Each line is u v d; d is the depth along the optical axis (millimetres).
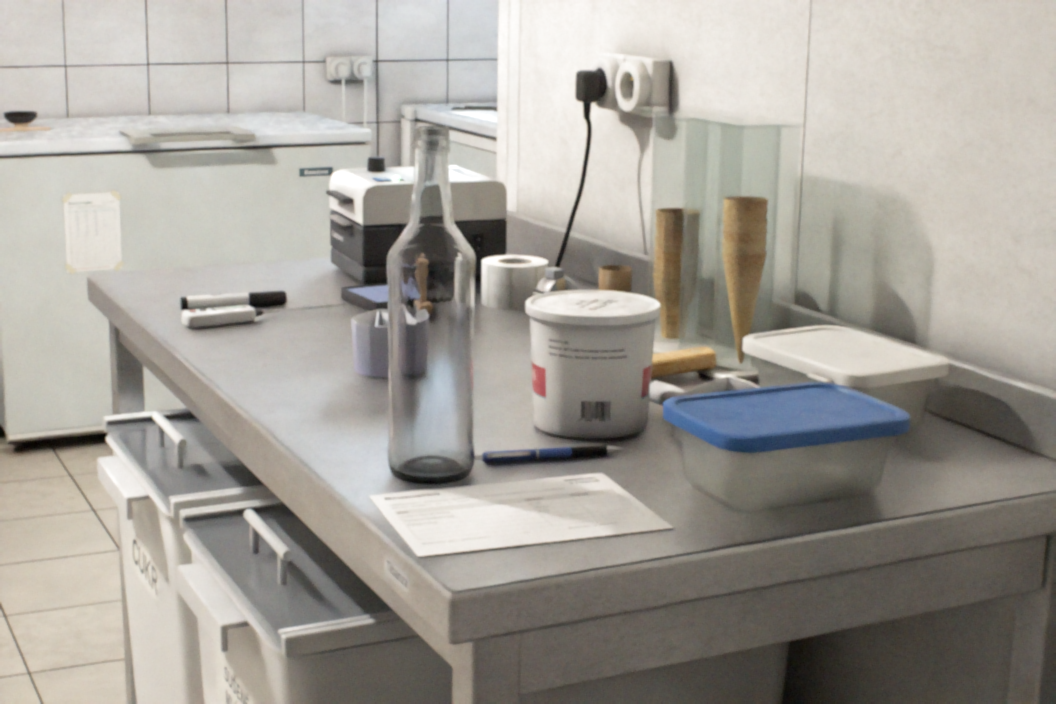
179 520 1920
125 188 4311
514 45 2491
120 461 2121
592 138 2290
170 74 4959
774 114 1884
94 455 4361
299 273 2291
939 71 1618
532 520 1286
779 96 1871
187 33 4954
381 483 1375
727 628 1277
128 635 2355
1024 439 1503
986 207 1574
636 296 1571
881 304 1736
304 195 4538
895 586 1347
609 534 1257
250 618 1615
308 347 1853
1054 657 1444
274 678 1581
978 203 1584
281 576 1662
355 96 5239
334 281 2238
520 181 2514
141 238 4360
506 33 2513
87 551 3652
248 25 5033
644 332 1504
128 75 4903
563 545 1236
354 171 2291
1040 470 1440
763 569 1253
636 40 2155
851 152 1759
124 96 4911
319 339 1893
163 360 1874
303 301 2103
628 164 2204
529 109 2464
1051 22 1473
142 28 4890
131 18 4869
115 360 2259
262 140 4446
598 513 1305
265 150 4460
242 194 4458
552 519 1289
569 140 2354
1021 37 1509
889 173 1704
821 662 1895
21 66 4759
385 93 5282
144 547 2098
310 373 1737
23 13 4727
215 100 5038
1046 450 1478
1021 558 1406
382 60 5254
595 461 1446
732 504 1336
